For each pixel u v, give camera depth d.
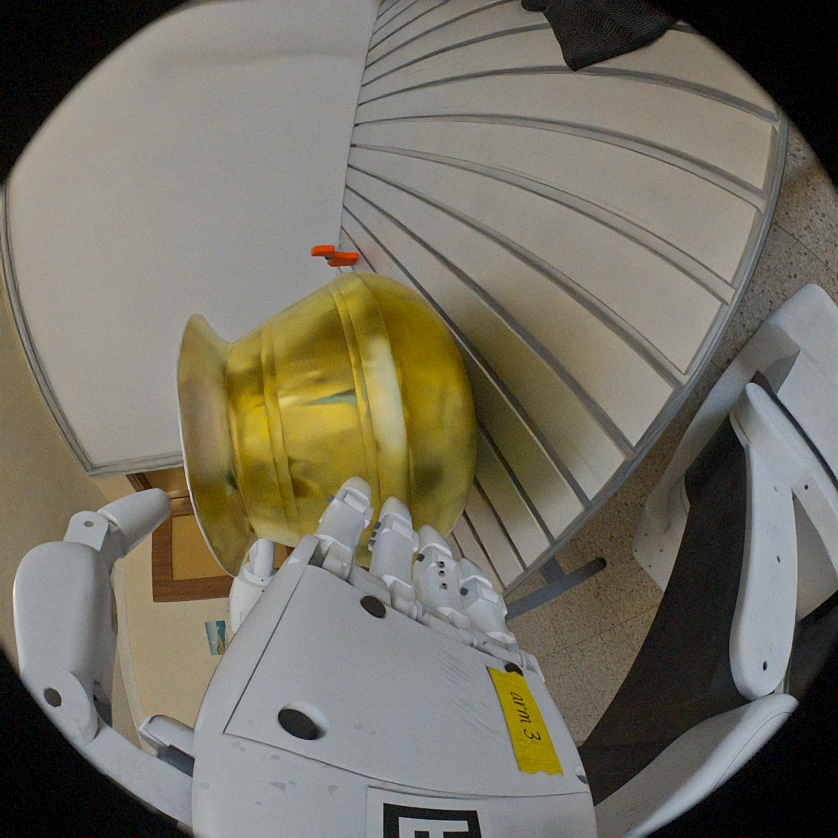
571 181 0.175
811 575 0.187
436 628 0.071
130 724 0.857
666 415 0.164
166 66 0.271
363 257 0.629
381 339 0.227
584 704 1.036
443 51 0.251
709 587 0.169
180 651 1.494
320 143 0.604
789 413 0.264
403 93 0.353
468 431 0.257
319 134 0.586
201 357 0.231
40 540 0.880
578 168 0.166
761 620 0.105
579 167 0.165
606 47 0.091
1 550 0.511
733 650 0.101
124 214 0.498
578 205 0.189
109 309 0.632
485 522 0.348
